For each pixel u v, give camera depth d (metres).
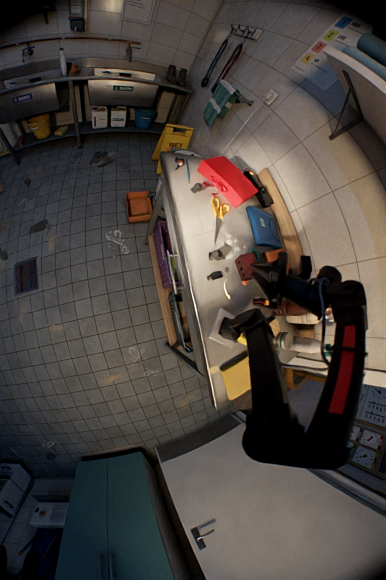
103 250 1.093
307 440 0.077
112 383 1.063
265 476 0.575
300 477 0.442
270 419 0.124
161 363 1.237
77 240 1.000
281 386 0.168
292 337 0.536
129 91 0.463
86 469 0.651
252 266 0.336
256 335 0.285
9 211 0.649
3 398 0.563
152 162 1.269
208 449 1.018
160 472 0.969
